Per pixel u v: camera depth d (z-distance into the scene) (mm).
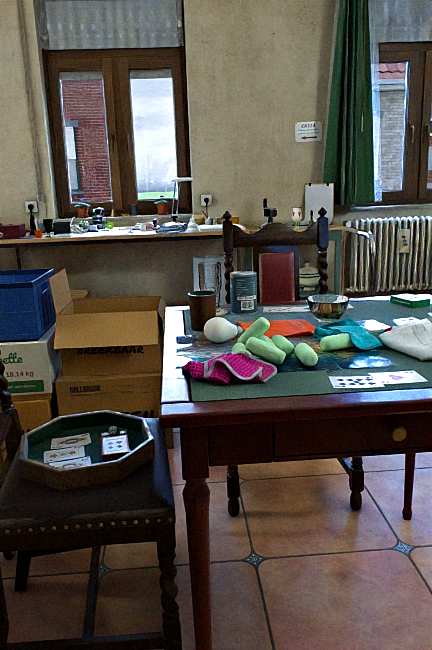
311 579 1576
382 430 977
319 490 2019
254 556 1680
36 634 1418
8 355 2191
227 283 2084
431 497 1950
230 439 963
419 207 4605
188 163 4538
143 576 1612
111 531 1161
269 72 4292
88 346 2183
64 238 3723
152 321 2233
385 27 4475
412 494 1812
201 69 4253
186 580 1590
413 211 4629
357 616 1438
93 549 1543
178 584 1575
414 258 4580
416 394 944
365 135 4238
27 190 4377
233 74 4278
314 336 1278
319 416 914
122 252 4544
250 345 1115
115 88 4365
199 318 1374
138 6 4314
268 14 4194
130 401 2302
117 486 1189
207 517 994
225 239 2058
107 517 1141
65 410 2283
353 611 1455
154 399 2312
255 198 4514
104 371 2309
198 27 4182
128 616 1466
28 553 1548
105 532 1161
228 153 4415
